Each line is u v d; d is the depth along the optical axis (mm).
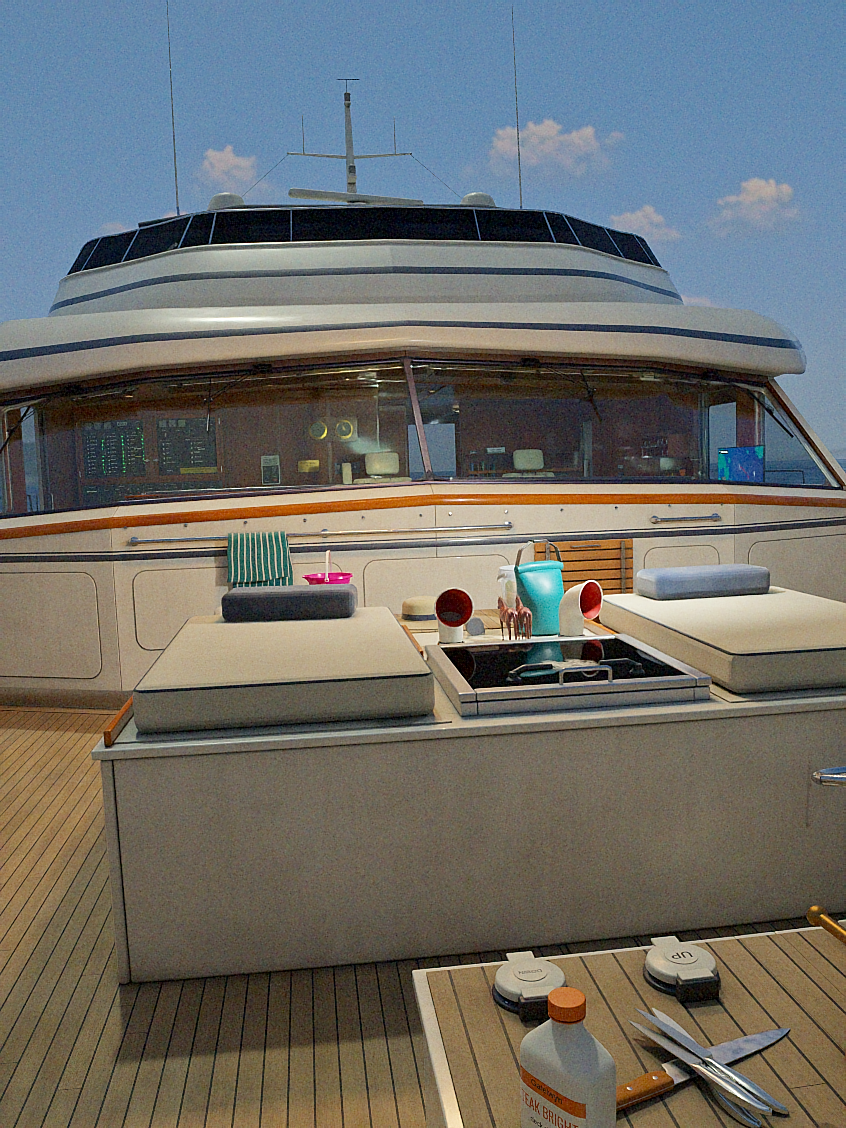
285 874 2191
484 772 2227
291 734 2181
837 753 2339
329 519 4889
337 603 3108
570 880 2283
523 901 2273
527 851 2261
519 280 6702
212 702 2199
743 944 1421
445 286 6562
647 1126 1029
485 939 2271
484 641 3258
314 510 4867
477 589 5018
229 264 6596
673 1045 1147
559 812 2261
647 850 2300
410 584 4970
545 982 1282
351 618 3115
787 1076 1102
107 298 6902
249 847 2174
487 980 1351
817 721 2323
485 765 2226
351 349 5761
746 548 5227
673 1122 1033
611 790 2272
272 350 5695
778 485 5538
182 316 5828
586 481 5210
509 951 2282
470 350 5984
